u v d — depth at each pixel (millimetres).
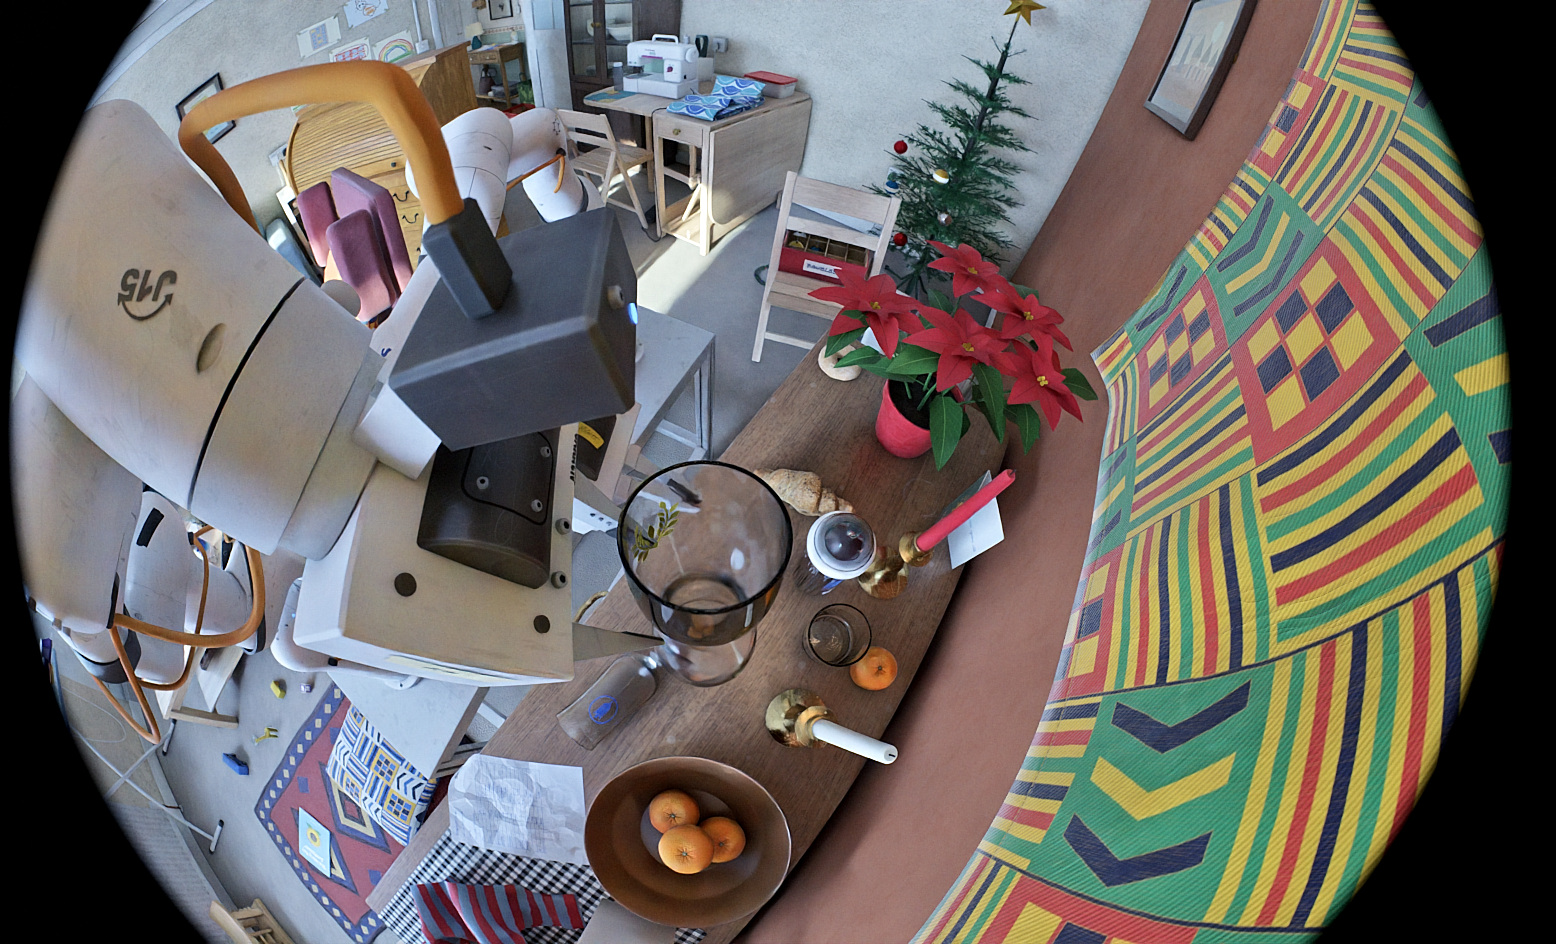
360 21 1121
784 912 341
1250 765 53
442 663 87
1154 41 634
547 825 391
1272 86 152
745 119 1715
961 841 242
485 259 59
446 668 92
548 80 2580
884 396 681
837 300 534
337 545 78
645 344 1011
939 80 1601
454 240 51
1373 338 52
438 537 92
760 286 2137
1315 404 88
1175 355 228
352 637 64
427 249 50
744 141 1793
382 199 714
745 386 1797
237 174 1036
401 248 835
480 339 60
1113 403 313
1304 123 75
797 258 1464
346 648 73
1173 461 191
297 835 529
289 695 850
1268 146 118
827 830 450
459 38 3195
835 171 2326
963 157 1488
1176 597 139
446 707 556
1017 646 391
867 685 512
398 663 87
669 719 499
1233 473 133
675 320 1061
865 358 603
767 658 556
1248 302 152
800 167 2426
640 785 417
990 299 531
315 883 430
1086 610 208
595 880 358
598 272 68
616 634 182
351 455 78
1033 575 452
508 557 103
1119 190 743
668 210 2206
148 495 121
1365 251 50
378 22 1238
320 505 72
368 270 783
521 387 67
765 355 1896
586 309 61
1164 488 189
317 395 68
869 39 1602
